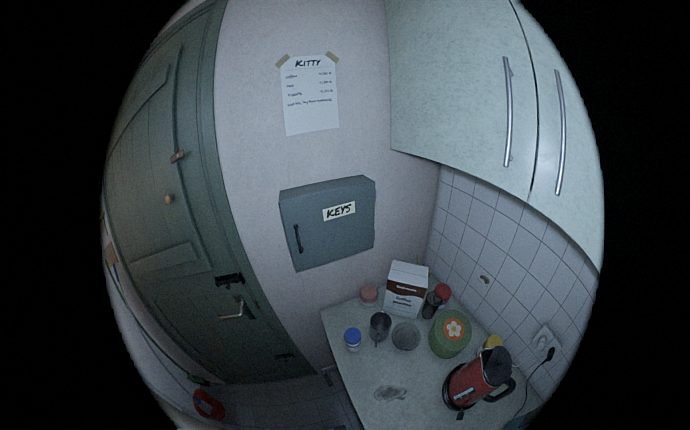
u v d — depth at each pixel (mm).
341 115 403
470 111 199
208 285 409
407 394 332
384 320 549
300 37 260
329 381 950
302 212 385
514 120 124
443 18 138
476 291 513
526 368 163
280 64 278
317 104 365
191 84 175
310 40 275
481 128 190
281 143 370
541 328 165
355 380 397
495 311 408
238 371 689
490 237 441
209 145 272
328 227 432
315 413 710
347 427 620
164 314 311
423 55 237
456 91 209
